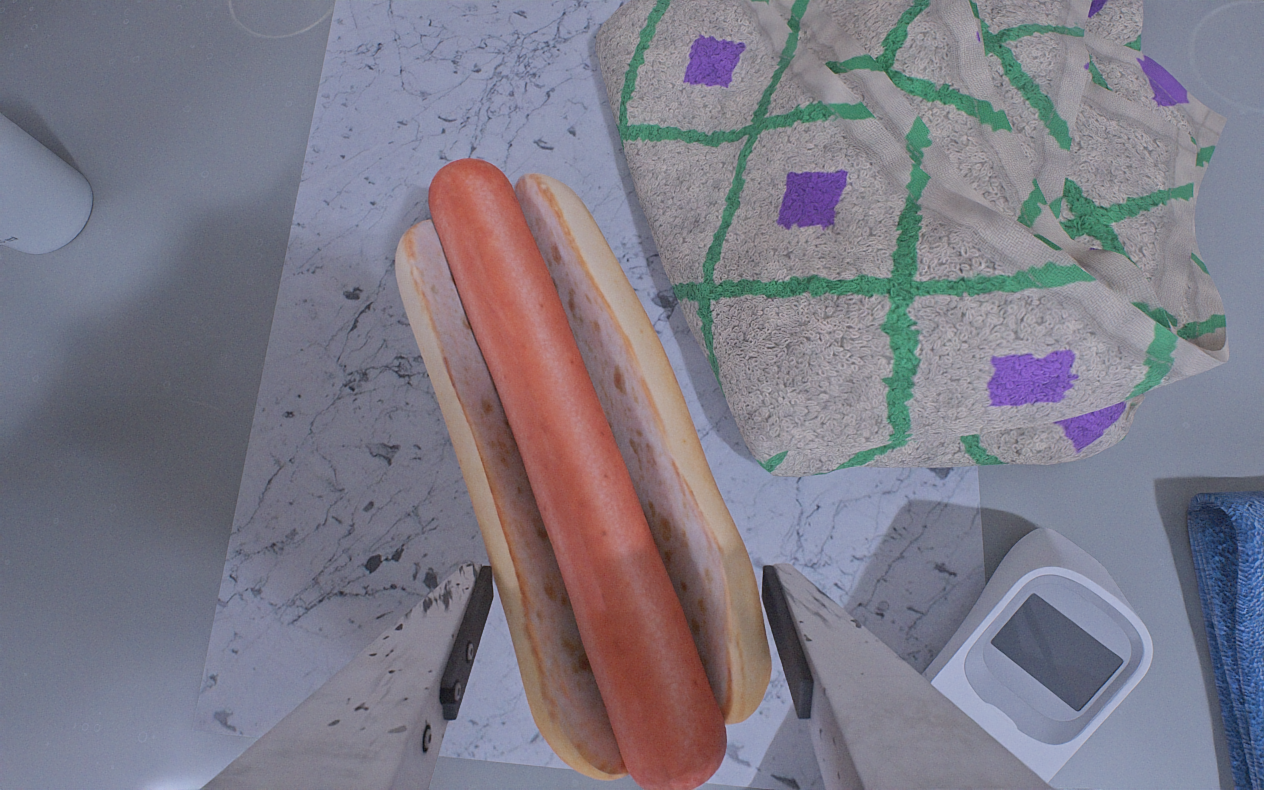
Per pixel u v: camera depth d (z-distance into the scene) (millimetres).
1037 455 219
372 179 303
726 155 248
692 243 242
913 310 191
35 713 263
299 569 262
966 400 195
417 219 295
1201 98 266
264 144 318
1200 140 255
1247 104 263
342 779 84
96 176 325
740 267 223
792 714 228
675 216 251
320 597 259
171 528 275
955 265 186
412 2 326
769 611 129
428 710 99
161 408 289
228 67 332
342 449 273
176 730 254
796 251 212
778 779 224
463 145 302
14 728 262
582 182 289
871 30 235
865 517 241
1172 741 214
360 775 85
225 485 277
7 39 356
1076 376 187
